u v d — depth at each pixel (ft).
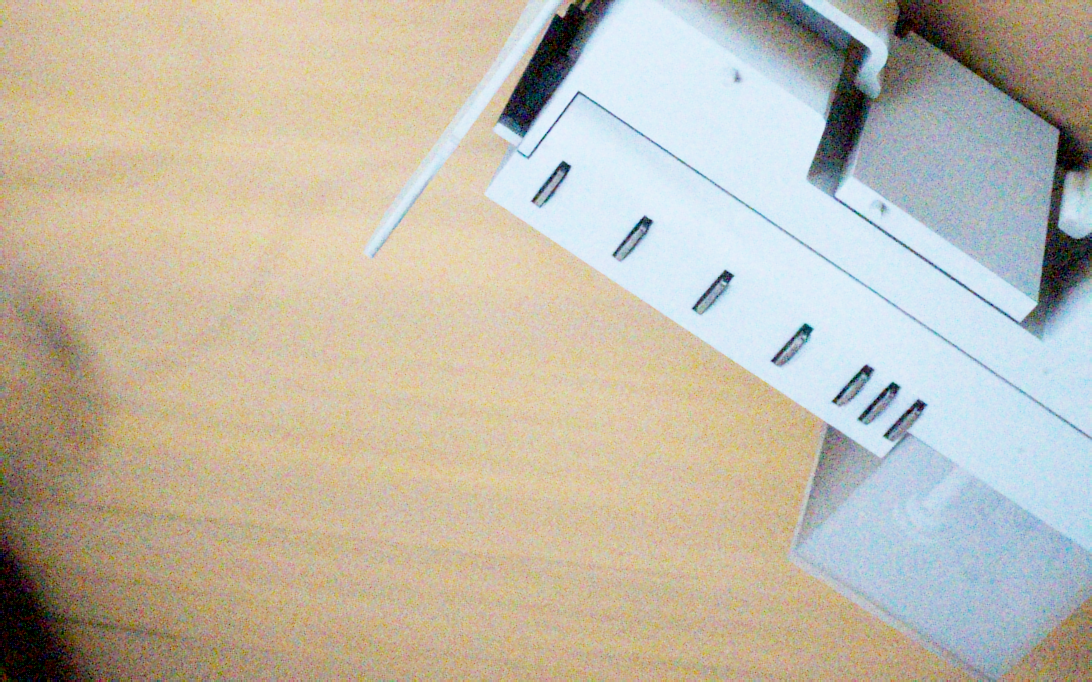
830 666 1.410
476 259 1.323
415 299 1.344
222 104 1.309
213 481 1.442
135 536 1.478
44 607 1.527
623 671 1.446
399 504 1.419
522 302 1.330
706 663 1.429
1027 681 1.385
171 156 1.333
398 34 1.265
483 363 1.356
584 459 1.373
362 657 1.486
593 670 1.450
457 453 1.391
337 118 1.298
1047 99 1.203
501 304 1.333
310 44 1.279
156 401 1.421
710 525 1.377
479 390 1.365
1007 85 1.204
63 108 1.333
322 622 1.479
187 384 1.409
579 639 1.440
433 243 1.324
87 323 1.404
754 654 1.417
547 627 1.441
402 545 1.434
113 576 1.499
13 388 1.441
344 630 1.478
